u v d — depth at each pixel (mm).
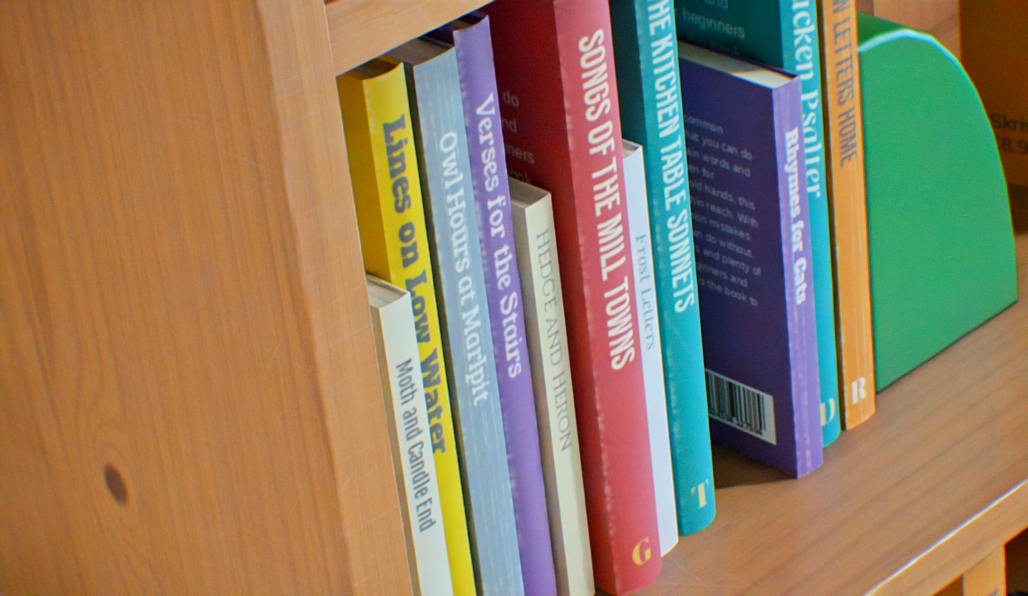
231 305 665
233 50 618
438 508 802
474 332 801
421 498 795
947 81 932
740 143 873
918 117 927
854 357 933
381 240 770
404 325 769
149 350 704
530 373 830
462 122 773
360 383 660
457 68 766
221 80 627
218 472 704
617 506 860
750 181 877
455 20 780
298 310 644
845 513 902
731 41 878
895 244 940
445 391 802
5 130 711
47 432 766
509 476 837
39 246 724
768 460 929
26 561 812
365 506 673
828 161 895
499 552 837
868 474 919
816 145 884
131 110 661
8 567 823
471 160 786
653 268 854
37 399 762
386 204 764
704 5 880
